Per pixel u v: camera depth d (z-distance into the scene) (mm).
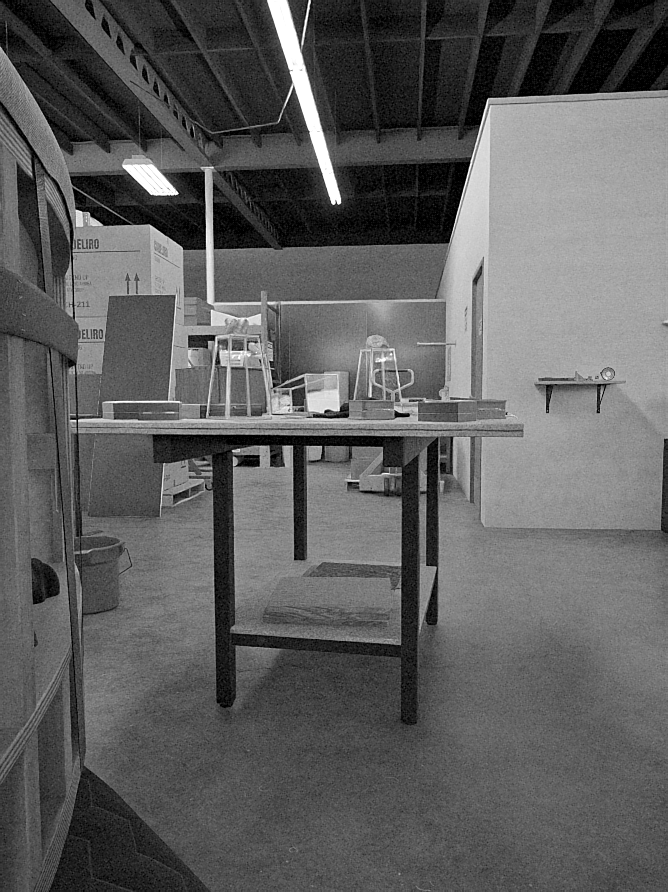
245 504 6314
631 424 5003
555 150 4912
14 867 593
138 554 4298
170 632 2861
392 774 1777
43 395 1161
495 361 5066
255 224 14259
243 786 1724
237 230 16628
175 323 6628
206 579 3698
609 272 4939
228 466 2105
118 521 5457
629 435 5010
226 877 1396
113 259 6077
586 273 4955
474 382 6248
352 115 10173
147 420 1757
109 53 7184
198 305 9770
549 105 4894
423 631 2864
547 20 7394
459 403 1561
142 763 1834
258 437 2074
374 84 8807
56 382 717
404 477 1988
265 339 9552
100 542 3352
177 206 14138
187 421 1692
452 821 1579
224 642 2141
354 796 1679
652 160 4853
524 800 1660
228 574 2122
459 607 3191
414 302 10634
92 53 7911
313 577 2523
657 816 1595
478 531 5005
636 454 5016
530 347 5033
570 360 5012
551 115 4897
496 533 4929
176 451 1745
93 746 1924
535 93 9456
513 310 5026
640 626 2919
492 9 7408
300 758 1857
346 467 9662
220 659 2148
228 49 7764
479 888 1363
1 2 6974
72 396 6140
